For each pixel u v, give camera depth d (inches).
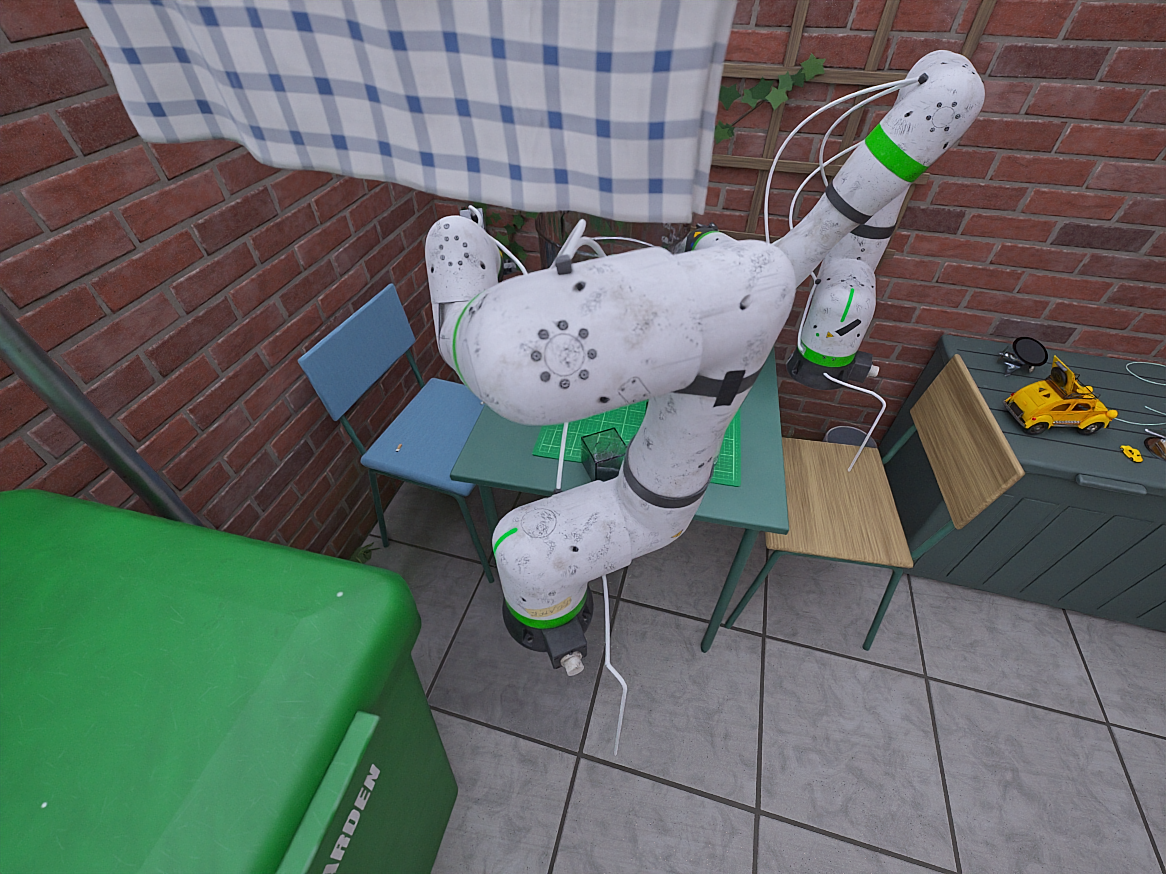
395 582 24.14
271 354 50.41
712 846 48.64
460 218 29.38
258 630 21.68
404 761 31.23
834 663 60.32
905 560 49.70
